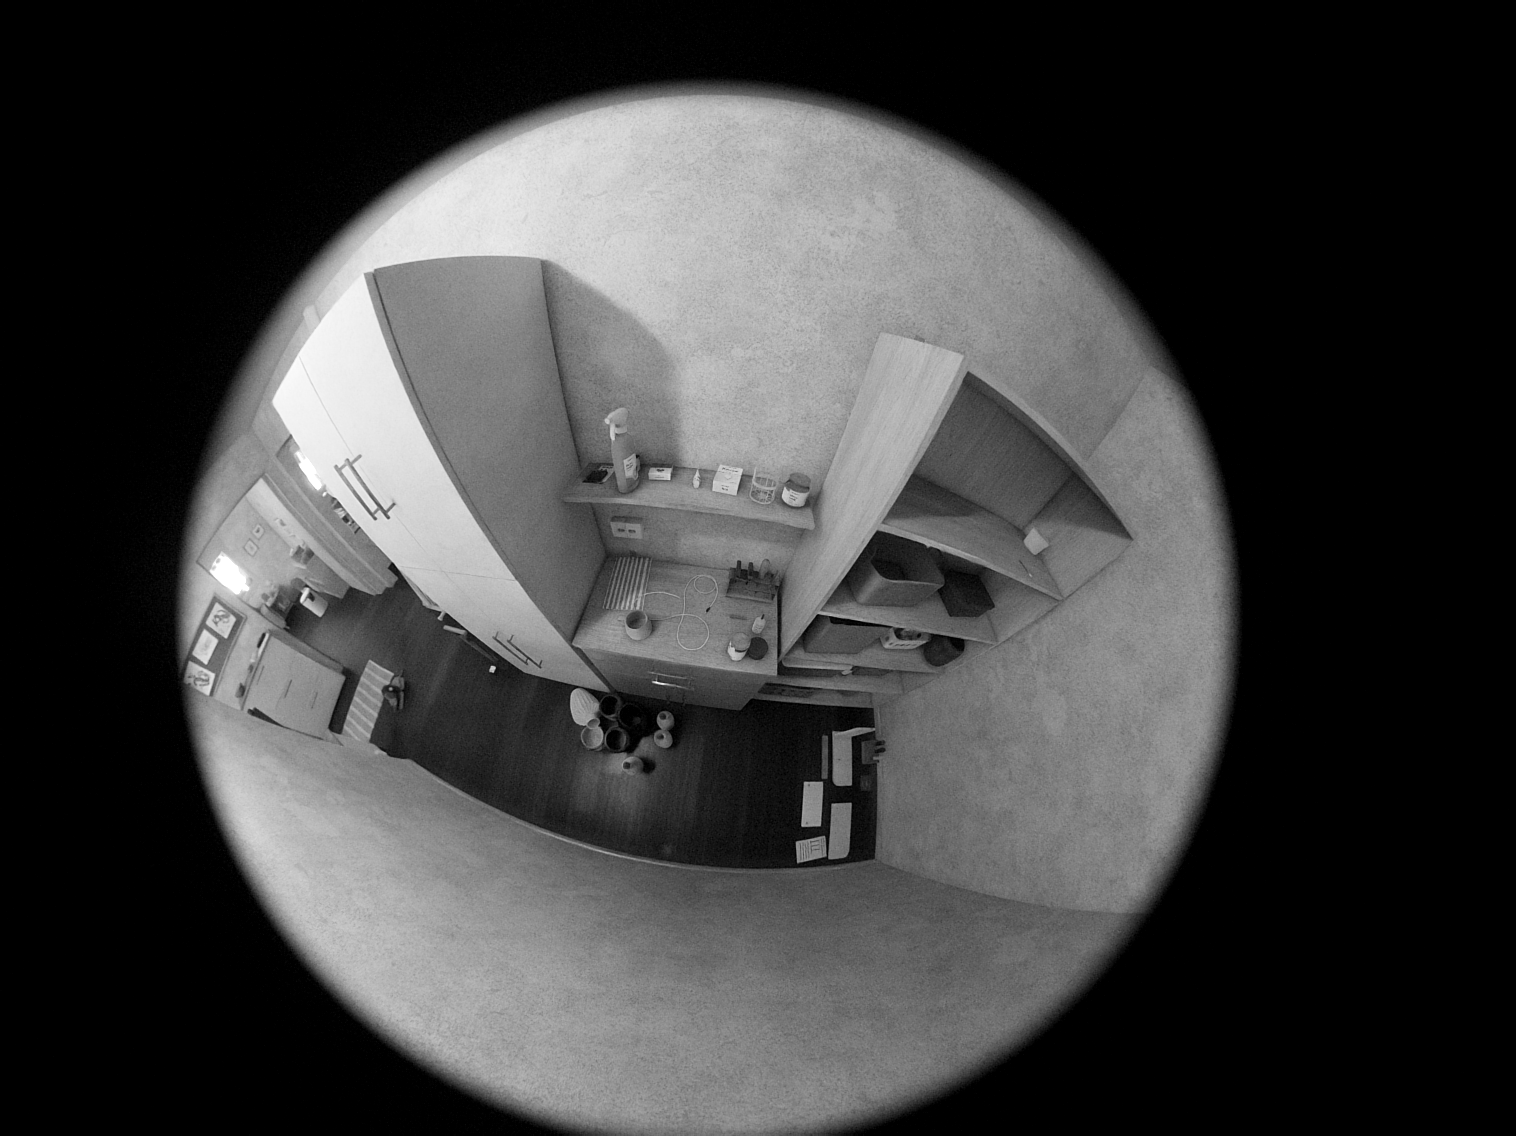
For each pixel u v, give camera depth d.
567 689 1.752
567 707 1.688
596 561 1.178
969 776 0.845
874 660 1.145
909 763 1.299
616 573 1.219
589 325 0.457
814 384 0.564
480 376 0.328
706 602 1.177
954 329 0.306
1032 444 0.423
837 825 1.363
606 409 0.687
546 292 0.354
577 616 1.070
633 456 0.688
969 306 0.236
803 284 0.343
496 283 0.220
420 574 0.690
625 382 0.612
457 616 0.980
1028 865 0.361
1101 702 0.323
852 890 0.872
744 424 0.706
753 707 1.798
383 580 1.921
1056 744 0.466
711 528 1.091
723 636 1.099
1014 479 0.548
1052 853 0.295
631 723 1.666
